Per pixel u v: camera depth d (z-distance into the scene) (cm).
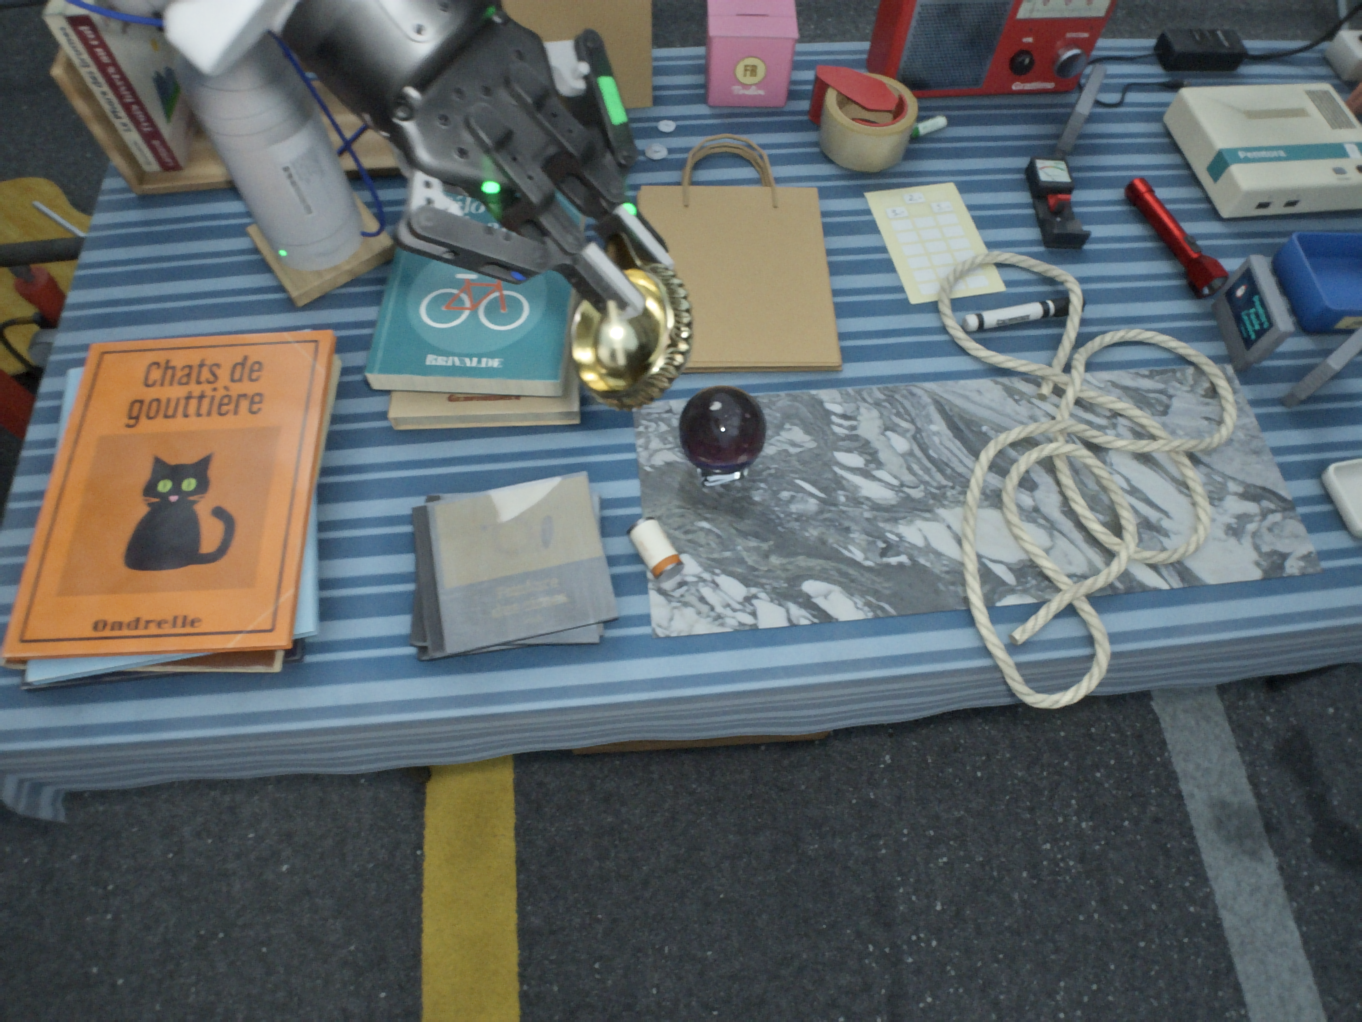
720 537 67.9
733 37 82.9
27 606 59.7
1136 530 69.0
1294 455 72.9
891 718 75.4
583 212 37.2
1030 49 87.1
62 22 68.1
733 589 65.9
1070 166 88.4
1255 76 96.8
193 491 64.2
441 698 61.7
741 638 64.3
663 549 64.4
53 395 72.6
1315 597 66.8
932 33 83.8
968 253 82.1
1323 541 69.1
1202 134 85.6
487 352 67.4
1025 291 80.3
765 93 89.1
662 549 64.4
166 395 68.0
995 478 70.9
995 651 63.2
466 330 68.3
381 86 29.3
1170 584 66.9
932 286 80.1
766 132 89.2
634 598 65.5
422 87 30.4
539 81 32.6
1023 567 67.3
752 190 83.5
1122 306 79.9
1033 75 90.2
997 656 63.2
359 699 61.4
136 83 74.7
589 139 34.2
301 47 29.1
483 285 70.5
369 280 79.0
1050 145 89.7
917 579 66.6
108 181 84.4
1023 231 83.8
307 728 60.5
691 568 66.6
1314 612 66.2
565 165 34.8
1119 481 71.1
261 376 69.0
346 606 64.6
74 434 66.2
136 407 67.5
